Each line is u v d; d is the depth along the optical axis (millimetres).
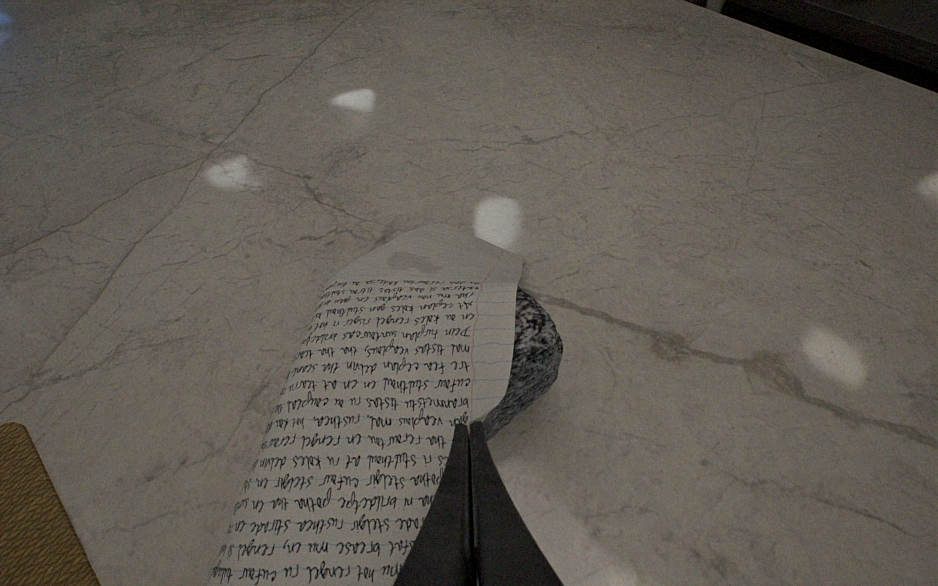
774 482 252
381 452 181
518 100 465
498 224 369
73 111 485
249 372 302
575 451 265
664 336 305
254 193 401
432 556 94
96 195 408
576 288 330
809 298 318
